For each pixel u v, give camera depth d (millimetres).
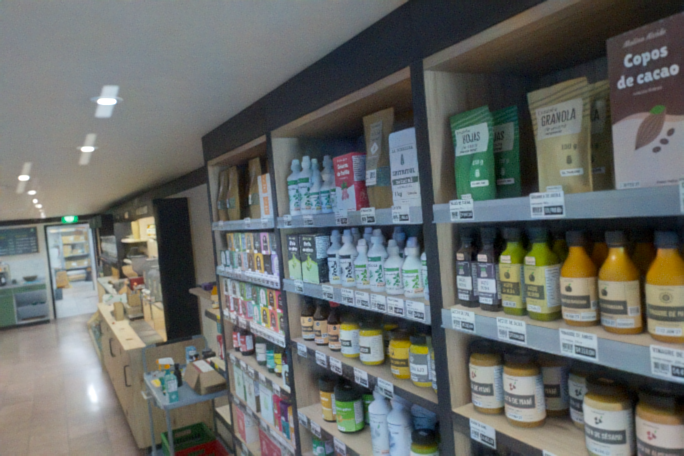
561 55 1012
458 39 929
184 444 3746
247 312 2189
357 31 1207
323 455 1743
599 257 843
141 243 6347
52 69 1282
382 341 1406
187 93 1640
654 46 652
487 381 1007
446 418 1069
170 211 4239
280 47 1272
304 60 1399
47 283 11453
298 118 1552
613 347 726
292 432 1872
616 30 880
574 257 817
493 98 1125
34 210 8011
